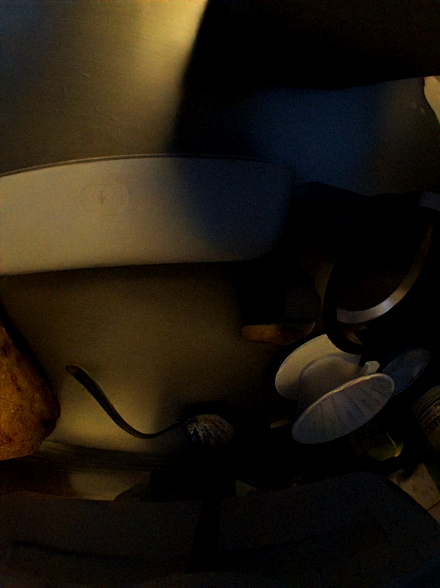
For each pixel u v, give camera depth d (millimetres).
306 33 66
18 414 142
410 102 125
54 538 64
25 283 151
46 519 73
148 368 221
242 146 134
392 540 63
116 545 68
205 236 94
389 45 51
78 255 88
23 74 78
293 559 66
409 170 158
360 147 144
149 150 125
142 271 168
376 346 276
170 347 212
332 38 62
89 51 83
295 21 62
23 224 74
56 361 196
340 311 129
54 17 63
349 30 53
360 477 111
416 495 419
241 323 212
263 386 270
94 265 96
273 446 373
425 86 117
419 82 115
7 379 136
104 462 278
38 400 164
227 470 149
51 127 102
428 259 115
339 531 77
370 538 69
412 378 300
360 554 61
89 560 60
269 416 312
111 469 275
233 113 122
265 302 187
